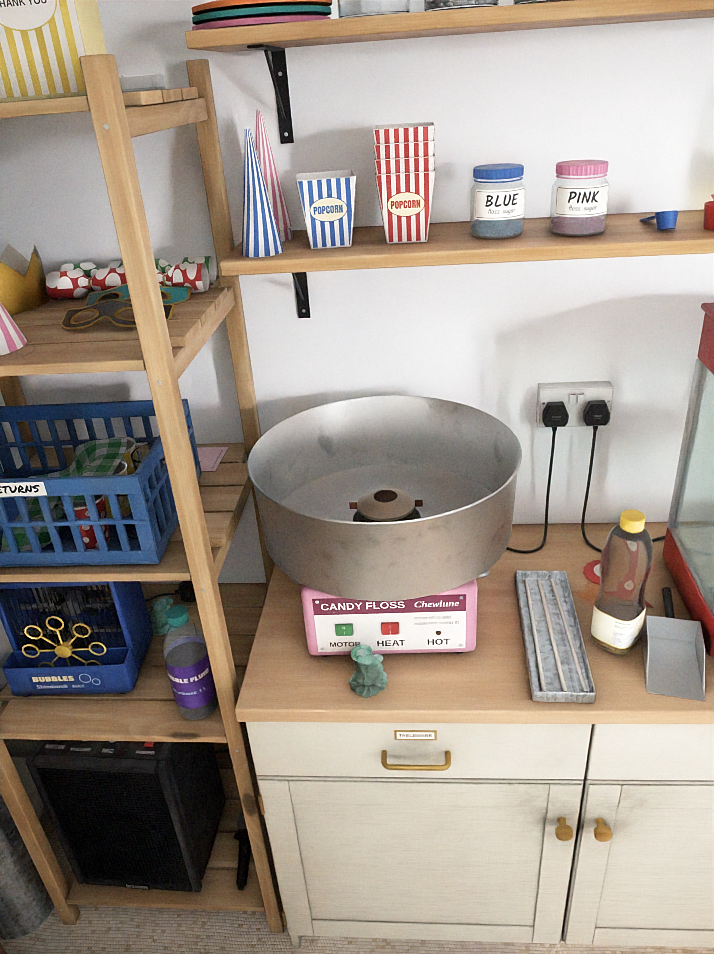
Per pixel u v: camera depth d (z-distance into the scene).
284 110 1.255
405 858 1.400
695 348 1.420
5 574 1.181
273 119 1.269
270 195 1.233
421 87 1.229
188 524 1.102
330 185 1.133
